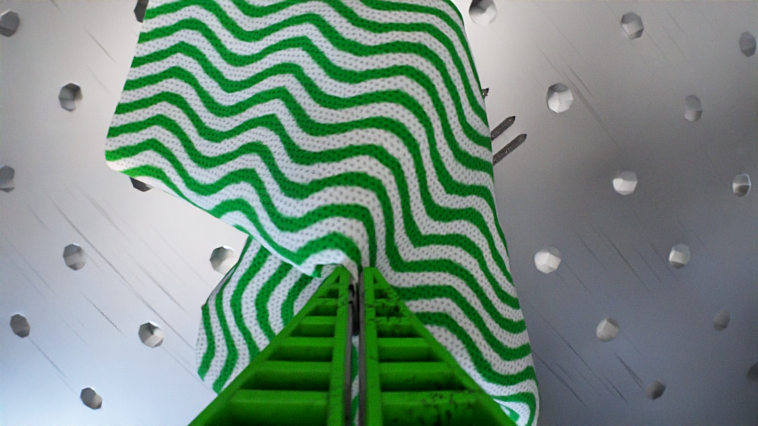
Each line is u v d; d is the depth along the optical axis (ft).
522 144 0.604
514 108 0.597
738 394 0.683
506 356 0.495
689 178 0.625
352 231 0.402
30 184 0.572
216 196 0.512
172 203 0.588
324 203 0.415
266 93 0.511
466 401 0.240
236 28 0.541
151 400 0.621
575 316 0.640
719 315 0.688
